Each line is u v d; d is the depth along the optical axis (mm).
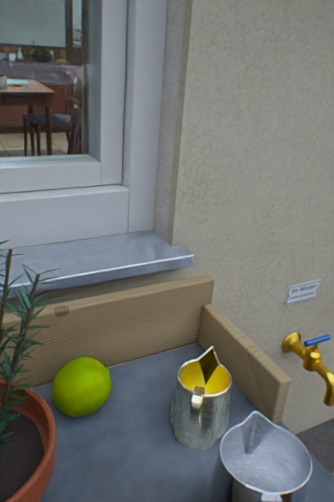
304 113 777
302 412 1193
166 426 558
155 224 806
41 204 698
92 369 542
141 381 625
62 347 594
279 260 903
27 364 579
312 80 756
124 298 609
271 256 887
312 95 769
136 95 697
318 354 963
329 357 1143
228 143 729
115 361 648
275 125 759
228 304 886
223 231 802
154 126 733
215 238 800
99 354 628
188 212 748
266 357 582
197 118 684
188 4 617
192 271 806
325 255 965
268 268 898
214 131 707
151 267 709
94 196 734
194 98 668
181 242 768
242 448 460
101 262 690
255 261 872
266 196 815
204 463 514
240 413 587
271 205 830
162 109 724
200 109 680
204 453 526
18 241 705
